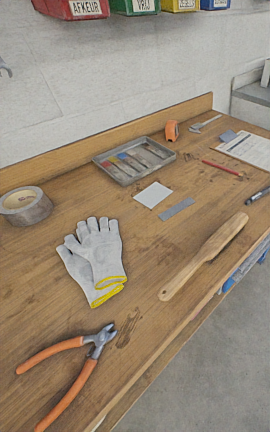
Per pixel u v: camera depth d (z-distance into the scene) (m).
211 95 1.004
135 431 0.883
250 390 0.978
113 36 0.608
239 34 0.963
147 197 0.617
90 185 0.650
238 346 1.096
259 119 1.106
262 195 0.619
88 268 0.445
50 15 0.445
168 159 0.719
